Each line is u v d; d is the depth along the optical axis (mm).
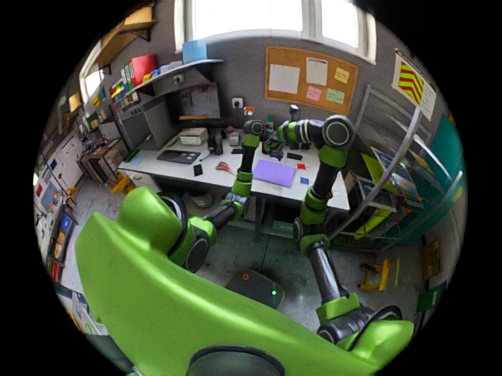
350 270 1144
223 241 1454
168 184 1197
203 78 834
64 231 890
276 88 812
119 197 1865
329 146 257
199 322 62
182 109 931
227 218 465
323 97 754
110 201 1806
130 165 944
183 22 357
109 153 1758
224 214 456
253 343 53
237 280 980
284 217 1373
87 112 1027
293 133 308
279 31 473
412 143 590
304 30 406
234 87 880
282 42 498
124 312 51
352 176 996
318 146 962
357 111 724
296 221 459
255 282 968
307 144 897
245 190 590
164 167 871
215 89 765
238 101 940
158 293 72
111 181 1969
